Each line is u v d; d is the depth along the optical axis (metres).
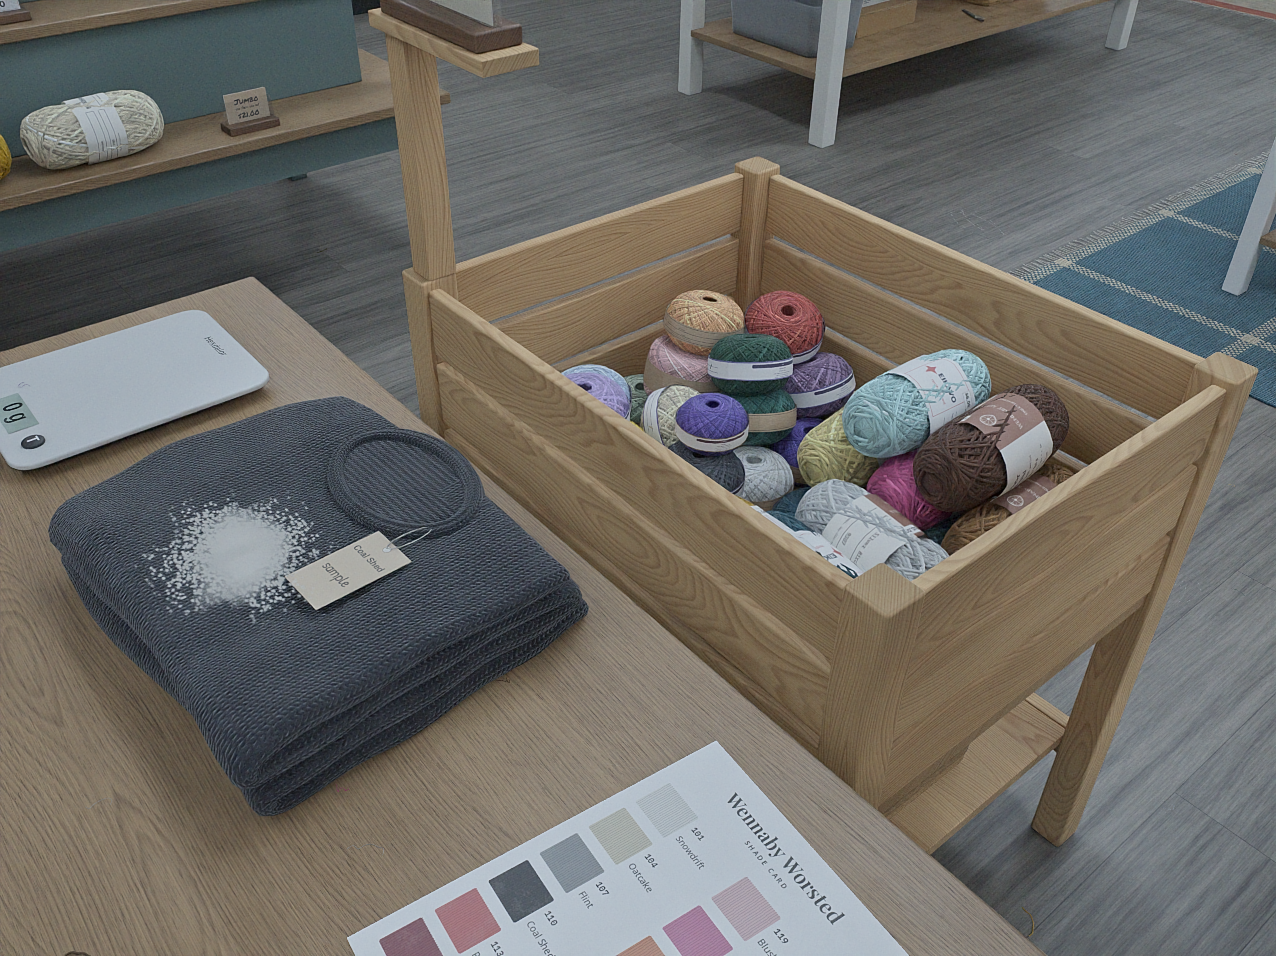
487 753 0.690
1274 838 1.535
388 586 0.711
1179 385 1.149
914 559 1.081
